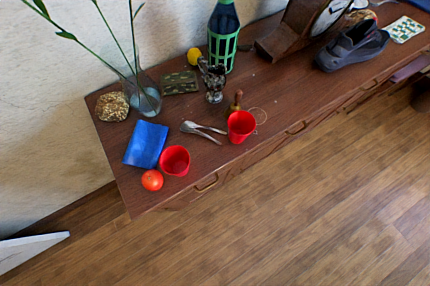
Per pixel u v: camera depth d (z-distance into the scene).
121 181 0.483
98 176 1.140
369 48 0.570
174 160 0.486
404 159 1.430
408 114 1.586
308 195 1.338
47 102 0.563
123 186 0.478
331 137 1.515
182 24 0.585
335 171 1.405
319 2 0.488
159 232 1.260
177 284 1.143
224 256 1.198
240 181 1.387
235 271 1.165
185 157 0.465
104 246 1.233
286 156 1.457
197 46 0.692
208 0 0.564
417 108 1.576
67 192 1.101
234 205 1.320
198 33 0.646
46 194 0.996
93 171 1.057
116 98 0.542
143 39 0.558
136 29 0.522
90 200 1.352
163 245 1.229
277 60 0.616
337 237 1.229
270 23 0.716
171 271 1.171
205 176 0.485
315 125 1.249
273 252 1.203
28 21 0.391
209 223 1.277
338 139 1.506
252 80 0.607
